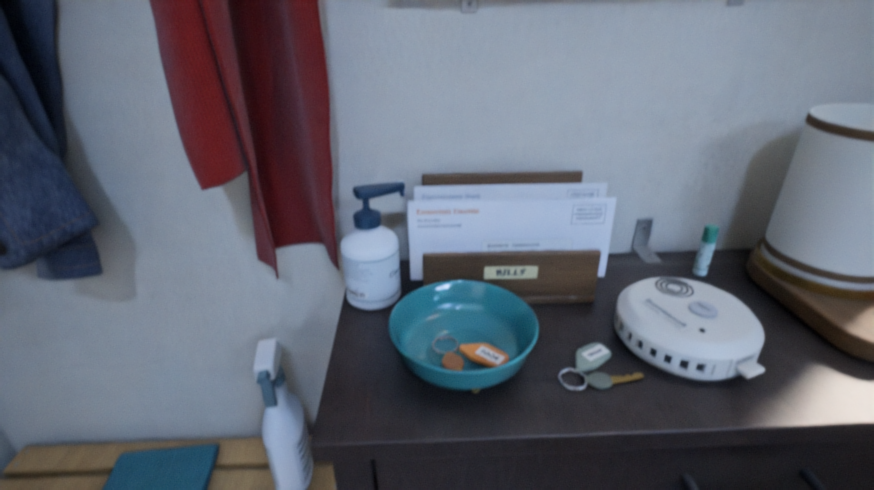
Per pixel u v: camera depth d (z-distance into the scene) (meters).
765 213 0.647
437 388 0.431
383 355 0.473
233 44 0.444
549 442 0.385
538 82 0.558
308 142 0.531
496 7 0.520
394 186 0.512
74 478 0.731
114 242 0.638
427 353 0.463
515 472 0.421
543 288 0.535
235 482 0.719
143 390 0.762
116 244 0.640
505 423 0.394
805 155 0.493
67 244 0.525
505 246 0.560
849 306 0.485
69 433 0.802
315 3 0.434
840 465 0.429
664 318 0.449
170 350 0.726
